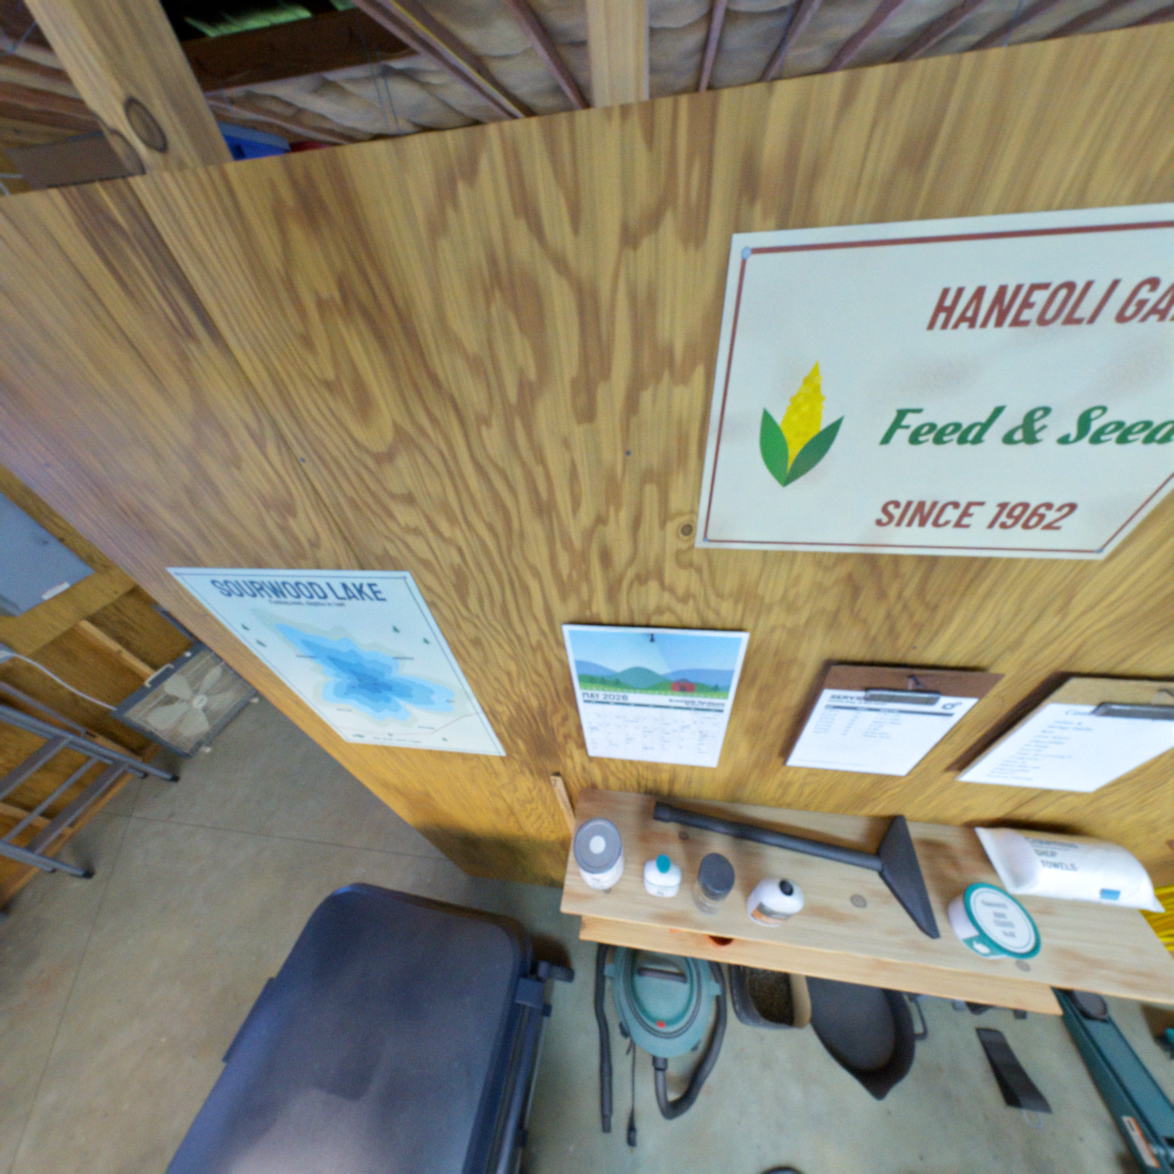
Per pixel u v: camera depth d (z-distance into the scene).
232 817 2.278
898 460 0.396
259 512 0.552
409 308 0.363
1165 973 0.724
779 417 0.384
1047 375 0.335
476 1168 0.811
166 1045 1.609
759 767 0.857
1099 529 0.417
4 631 1.996
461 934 1.052
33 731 2.048
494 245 0.326
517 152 0.289
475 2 1.513
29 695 2.145
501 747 0.950
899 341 0.332
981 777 0.726
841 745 0.715
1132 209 0.269
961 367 0.339
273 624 0.727
